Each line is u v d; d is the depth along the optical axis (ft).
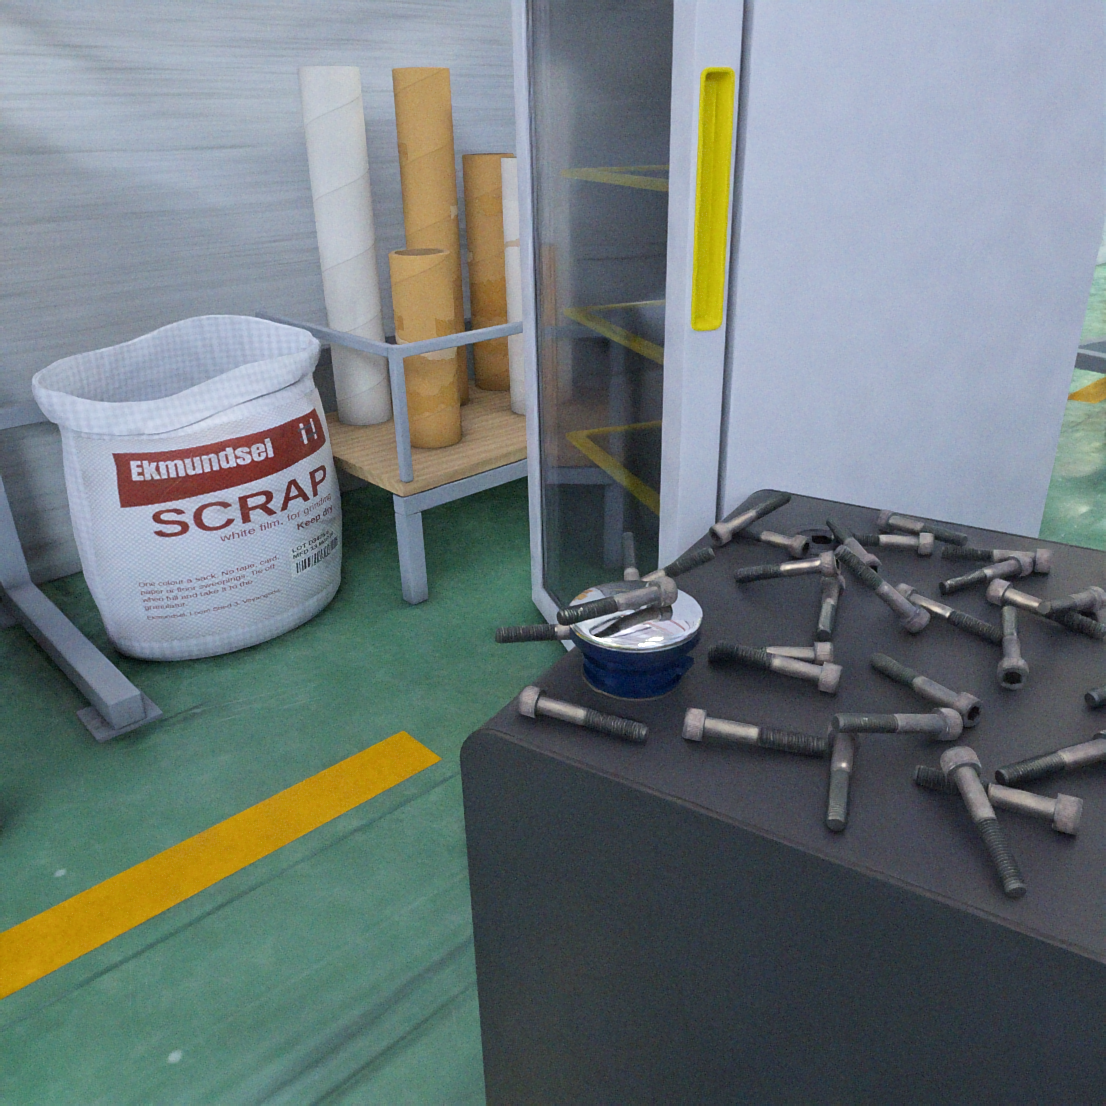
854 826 1.383
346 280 5.056
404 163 5.147
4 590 4.683
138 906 2.977
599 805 1.529
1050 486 6.119
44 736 3.818
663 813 1.460
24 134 4.430
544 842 1.637
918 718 1.531
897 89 2.592
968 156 2.747
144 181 4.848
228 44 4.933
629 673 1.676
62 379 4.021
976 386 3.092
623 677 1.673
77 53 4.481
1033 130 2.786
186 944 2.838
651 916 1.560
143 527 3.993
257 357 4.672
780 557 2.222
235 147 5.112
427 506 4.653
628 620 1.656
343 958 2.779
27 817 3.372
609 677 1.685
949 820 1.391
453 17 5.779
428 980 2.703
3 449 4.762
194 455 3.949
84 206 4.692
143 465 3.898
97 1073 2.457
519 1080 1.958
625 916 1.594
